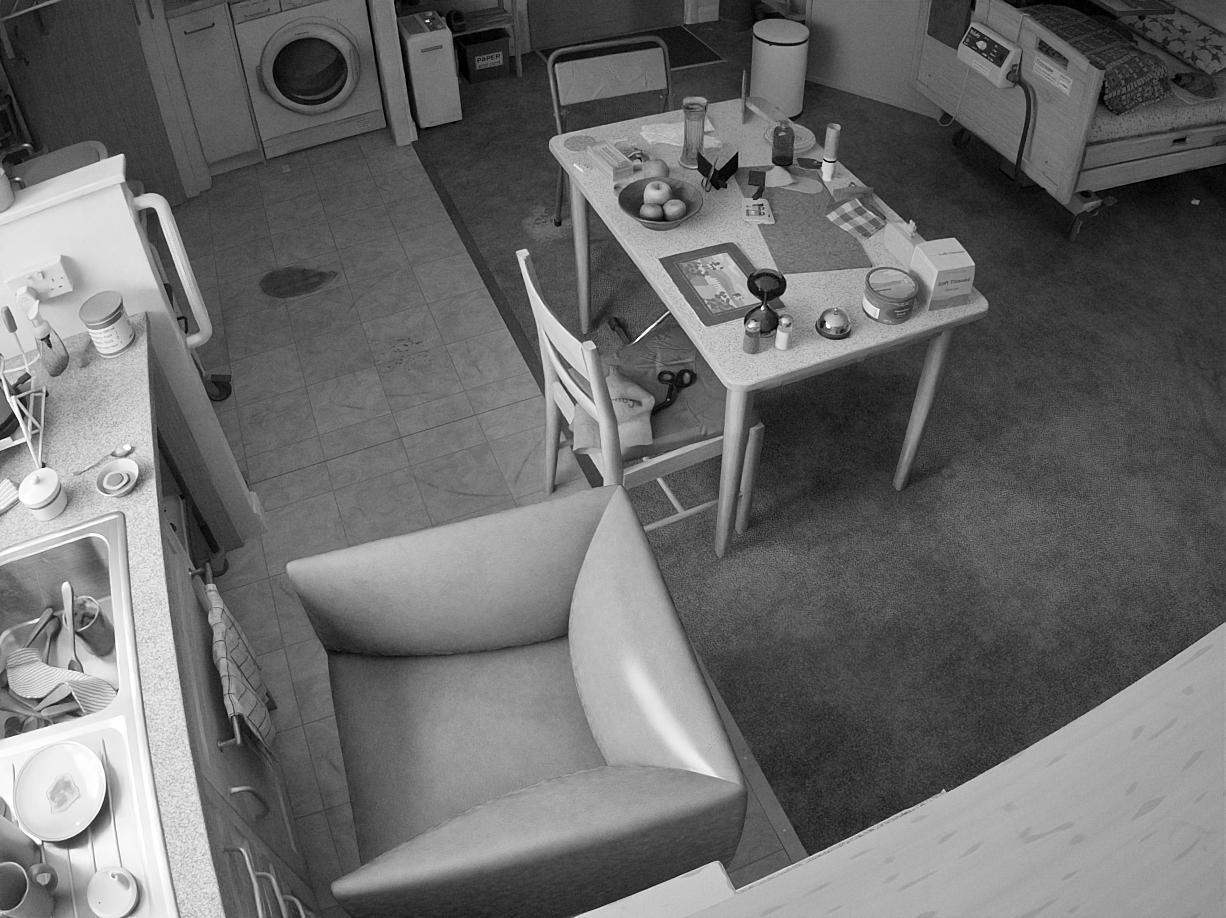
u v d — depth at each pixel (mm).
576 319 3368
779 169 2611
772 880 104
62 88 3409
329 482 2884
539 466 2904
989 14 3305
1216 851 99
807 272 2324
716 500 2566
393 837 1662
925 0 3624
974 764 2188
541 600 1853
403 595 1807
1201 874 97
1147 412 2987
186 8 3523
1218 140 3435
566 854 1425
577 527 1857
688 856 1596
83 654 1659
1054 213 3813
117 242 1948
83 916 1157
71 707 1536
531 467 2903
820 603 2540
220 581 2636
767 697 2355
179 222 3942
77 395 1908
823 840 2086
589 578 1821
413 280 3555
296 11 3793
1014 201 3870
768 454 2912
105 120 3598
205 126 3960
